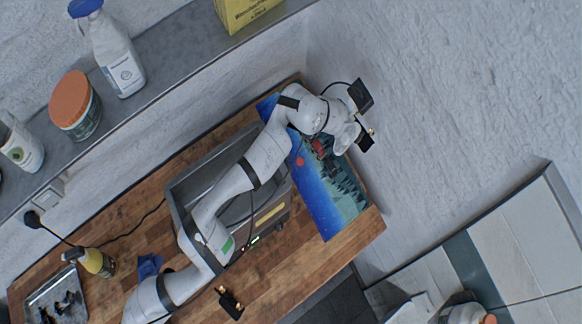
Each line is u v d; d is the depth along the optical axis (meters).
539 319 0.566
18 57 0.555
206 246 0.603
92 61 0.731
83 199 1.069
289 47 1.230
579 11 0.329
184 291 0.638
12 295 0.993
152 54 0.724
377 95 0.967
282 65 1.288
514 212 0.561
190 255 0.611
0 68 0.534
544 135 0.466
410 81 0.792
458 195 0.775
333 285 1.854
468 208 0.753
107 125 0.661
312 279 1.063
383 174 1.128
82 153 0.639
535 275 0.548
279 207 0.948
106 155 0.997
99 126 0.660
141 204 1.140
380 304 1.623
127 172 1.138
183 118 1.144
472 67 0.579
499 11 0.469
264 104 1.282
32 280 1.021
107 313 1.003
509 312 0.668
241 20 0.728
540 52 0.419
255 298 1.041
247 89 1.269
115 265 1.036
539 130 0.473
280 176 0.925
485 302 0.752
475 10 0.517
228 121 1.257
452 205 0.816
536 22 0.406
